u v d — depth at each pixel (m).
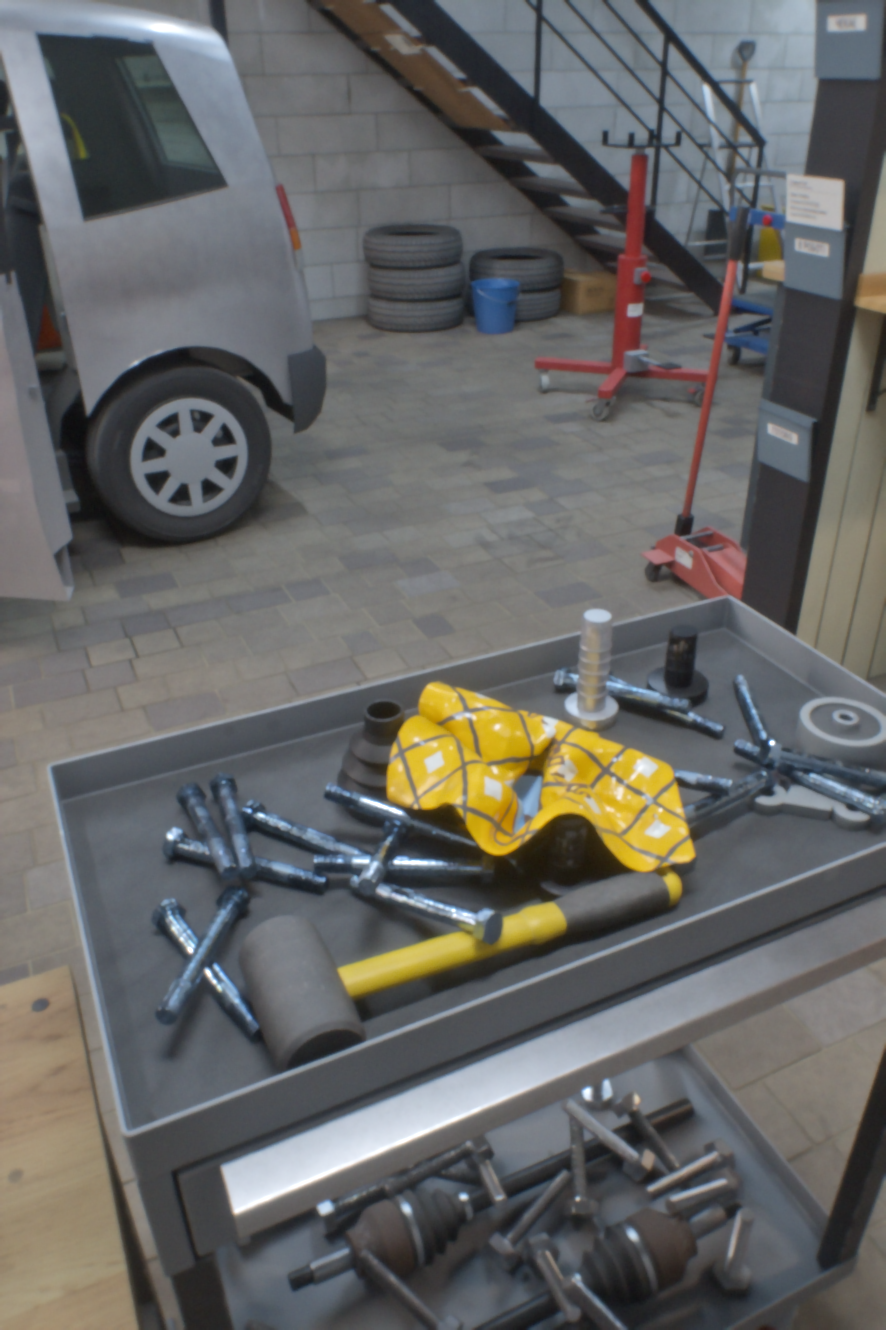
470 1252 1.187
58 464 2.987
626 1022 0.675
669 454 3.998
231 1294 1.148
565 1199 1.242
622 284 4.386
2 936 1.811
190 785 0.842
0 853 2.005
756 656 1.057
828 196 1.851
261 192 2.959
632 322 4.452
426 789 0.767
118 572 3.122
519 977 0.689
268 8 5.314
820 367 2.017
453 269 5.777
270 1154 0.596
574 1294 1.047
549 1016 0.661
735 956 0.724
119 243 2.757
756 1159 1.283
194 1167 0.585
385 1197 1.247
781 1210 1.225
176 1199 0.592
